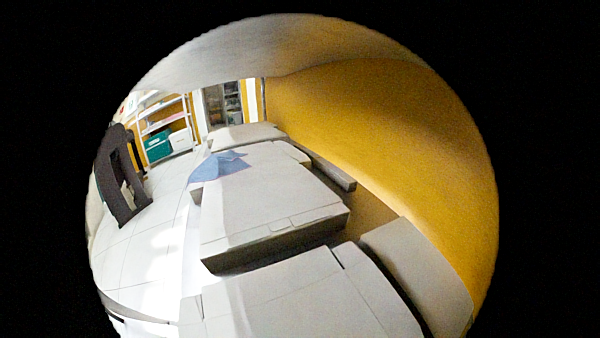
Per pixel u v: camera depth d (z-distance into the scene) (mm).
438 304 168
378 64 249
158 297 471
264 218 299
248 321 174
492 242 110
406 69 181
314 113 679
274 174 431
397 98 276
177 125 1880
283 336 161
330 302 192
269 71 443
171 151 1848
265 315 181
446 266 219
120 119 942
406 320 155
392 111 316
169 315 425
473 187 168
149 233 755
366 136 454
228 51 161
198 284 253
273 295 202
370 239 291
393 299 183
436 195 287
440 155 239
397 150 363
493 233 107
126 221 829
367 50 145
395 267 240
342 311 181
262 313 183
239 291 205
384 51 118
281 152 568
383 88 296
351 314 177
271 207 322
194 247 318
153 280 527
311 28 93
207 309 181
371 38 81
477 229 173
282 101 962
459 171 199
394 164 392
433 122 216
